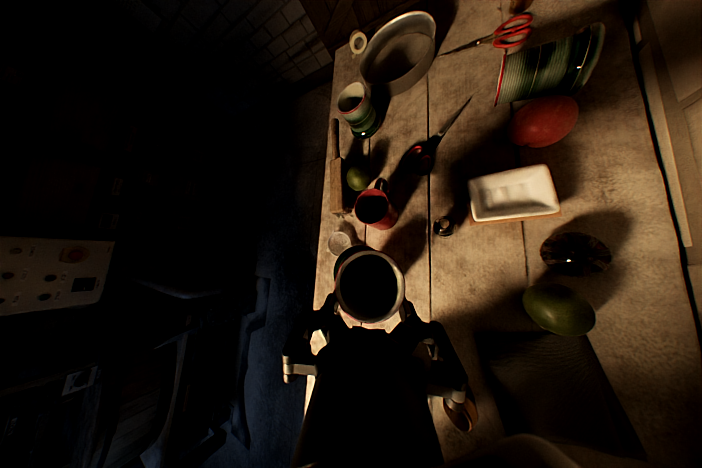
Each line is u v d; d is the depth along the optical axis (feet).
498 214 1.051
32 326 5.153
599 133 1.004
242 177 8.036
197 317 4.993
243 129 8.707
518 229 1.102
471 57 1.411
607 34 1.057
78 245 3.199
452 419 0.919
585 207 0.983
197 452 4.641
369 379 0.311
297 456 0.258
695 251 0.803
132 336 4.425
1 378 4.778
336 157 1.645
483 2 1.436
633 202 0.906
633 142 0.939
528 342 0.974
